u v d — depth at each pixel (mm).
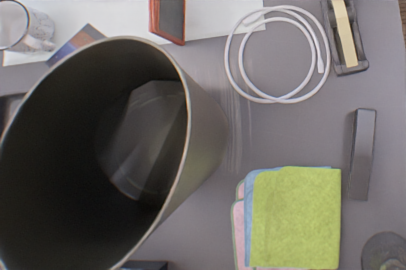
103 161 612
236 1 786
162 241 681
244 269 664
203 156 526
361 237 676
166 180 611
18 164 465
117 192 612
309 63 753
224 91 743
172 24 711
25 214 462
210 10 783
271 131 723
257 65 754
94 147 600
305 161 709
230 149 717
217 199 696
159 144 638
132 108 632
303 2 783
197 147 484
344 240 676
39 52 769
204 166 552
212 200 696
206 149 537
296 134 721
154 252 677
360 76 745
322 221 663
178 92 652
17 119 452
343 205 690
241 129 725
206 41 768
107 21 782
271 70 751
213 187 701
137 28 777
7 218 440
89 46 467
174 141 631
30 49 739
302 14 777
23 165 472
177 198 464
